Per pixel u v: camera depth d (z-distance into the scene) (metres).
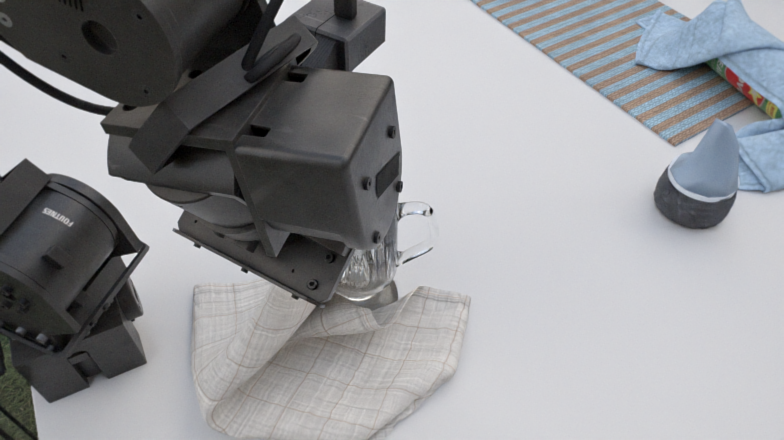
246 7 0.263
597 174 0.705
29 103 0.788
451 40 0.886
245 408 0.508
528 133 0.752
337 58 0.335
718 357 0.551
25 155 0.724
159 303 0.588
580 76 0.822
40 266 0.400
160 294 0.595
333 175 0.234
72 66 0.235
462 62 0.850
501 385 0.533
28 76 0.279
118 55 0.222
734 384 0.534
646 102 0.786
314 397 0.511
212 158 0.260
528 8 0.936
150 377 0.537
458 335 0.550
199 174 0.262
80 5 0.210
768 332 0.568
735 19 0.774
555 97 0.799
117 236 0.458
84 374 0.528
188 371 0.541
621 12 0.929
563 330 0.569
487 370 0.542
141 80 0.228
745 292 0.598
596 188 0.690
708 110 0.775
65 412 0.516
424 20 0.921
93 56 0.227
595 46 0.869
